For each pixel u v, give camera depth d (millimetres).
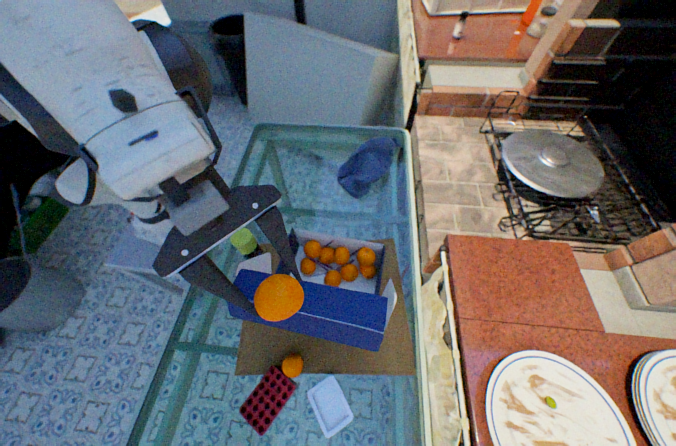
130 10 3946
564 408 488
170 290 1244
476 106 1153
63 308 1489
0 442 1241
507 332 565
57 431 1258
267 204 263
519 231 880
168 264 229
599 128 1136
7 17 145
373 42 2503
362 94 1586
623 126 1096
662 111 963
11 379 1379
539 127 1149
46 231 1828
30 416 1292
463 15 1175
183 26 2254
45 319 1428
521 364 515
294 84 1845
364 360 700
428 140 1124
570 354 540
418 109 1191
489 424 465
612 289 648
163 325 1506
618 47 906
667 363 499
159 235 937
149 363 1404
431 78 1160
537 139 944
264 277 489
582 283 618
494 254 662
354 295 467
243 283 478
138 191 157
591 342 551
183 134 161
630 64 930
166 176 162
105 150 182
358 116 1671
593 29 869
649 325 602
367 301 459
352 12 2312
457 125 1173
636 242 620
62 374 1386
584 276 667
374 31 2422
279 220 279
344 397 641
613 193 880
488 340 558
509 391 497
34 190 2078
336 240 787
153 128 185
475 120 1184
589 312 583
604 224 756
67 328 1510
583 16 879
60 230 1870
